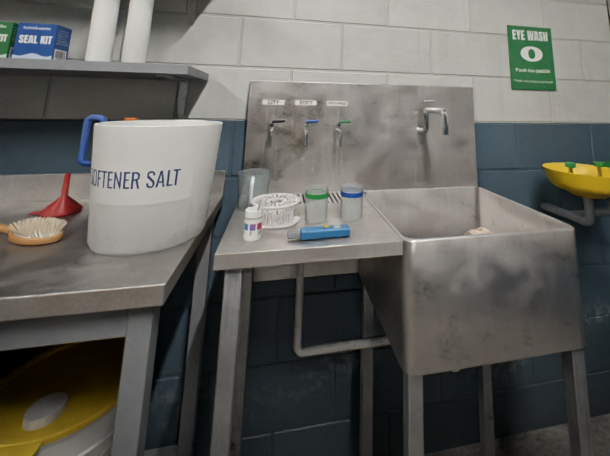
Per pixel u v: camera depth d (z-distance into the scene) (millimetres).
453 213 1237
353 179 1192
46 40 956
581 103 1509
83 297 528
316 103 1212
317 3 1322
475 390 1194
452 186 1267
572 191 1140
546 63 1499
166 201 684
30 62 840
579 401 780
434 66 1383
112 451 518
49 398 674
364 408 1031
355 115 1235
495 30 1479
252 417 1038
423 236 1198
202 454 996
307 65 1269
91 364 780
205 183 767
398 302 758
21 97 1057
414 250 748
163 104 1140
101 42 981
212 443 619
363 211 951
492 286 771
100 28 985
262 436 1036
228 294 666
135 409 533
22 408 668
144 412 545
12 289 530
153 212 671
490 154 1368
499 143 1385
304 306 1124
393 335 777
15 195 982
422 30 1405
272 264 682
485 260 778
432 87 1321
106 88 1111
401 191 1210
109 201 658
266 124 1162
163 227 679
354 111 1237
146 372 545
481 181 1338
